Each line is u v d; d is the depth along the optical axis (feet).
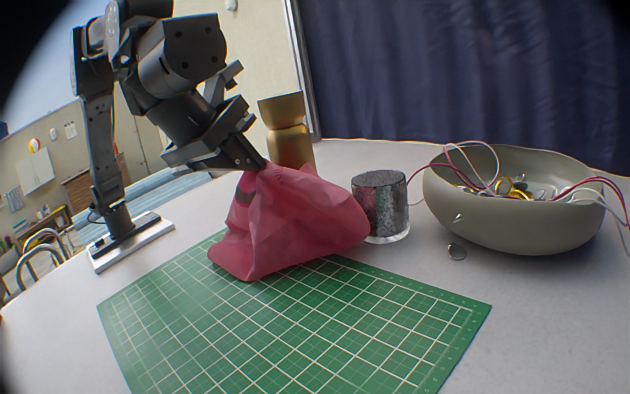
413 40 2.418
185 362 0.952
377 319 1.024
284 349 0.967
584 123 1.823
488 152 1.720
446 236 1.407
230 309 1.176
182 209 2.353
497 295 1.024
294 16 2.853
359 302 1.110
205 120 0.970
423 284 1.136
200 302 1.239
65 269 1.821
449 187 1.211
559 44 1.622
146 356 0.986
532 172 1.647
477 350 0.846
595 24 1.319
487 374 0.767
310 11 2.858
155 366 0.941
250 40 9.132
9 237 11.018
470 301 1.015
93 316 1.252
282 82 9.223
